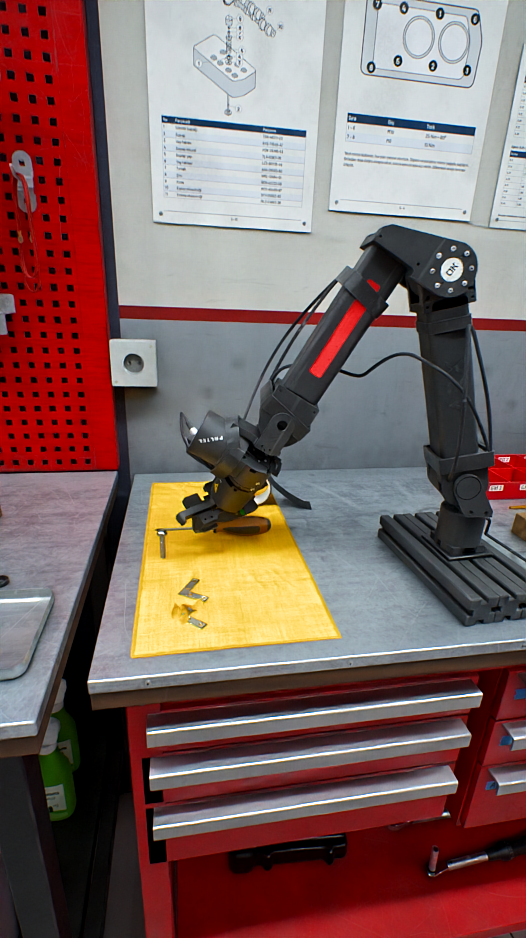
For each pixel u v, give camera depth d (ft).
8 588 1.878
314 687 1.865
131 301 2.909
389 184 2.909
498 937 3.219
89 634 3.740
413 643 1.762
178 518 2.094
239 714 1.763
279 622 1.841
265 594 2.010
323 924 2.806
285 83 2.628
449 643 1.770
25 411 2.931
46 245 2.626
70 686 3.893
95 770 3.652
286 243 2.940
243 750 1.874
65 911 1.931
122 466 3.284
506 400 3.616
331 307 1.790
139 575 2.116
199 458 2.118
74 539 2.268
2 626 1.661
